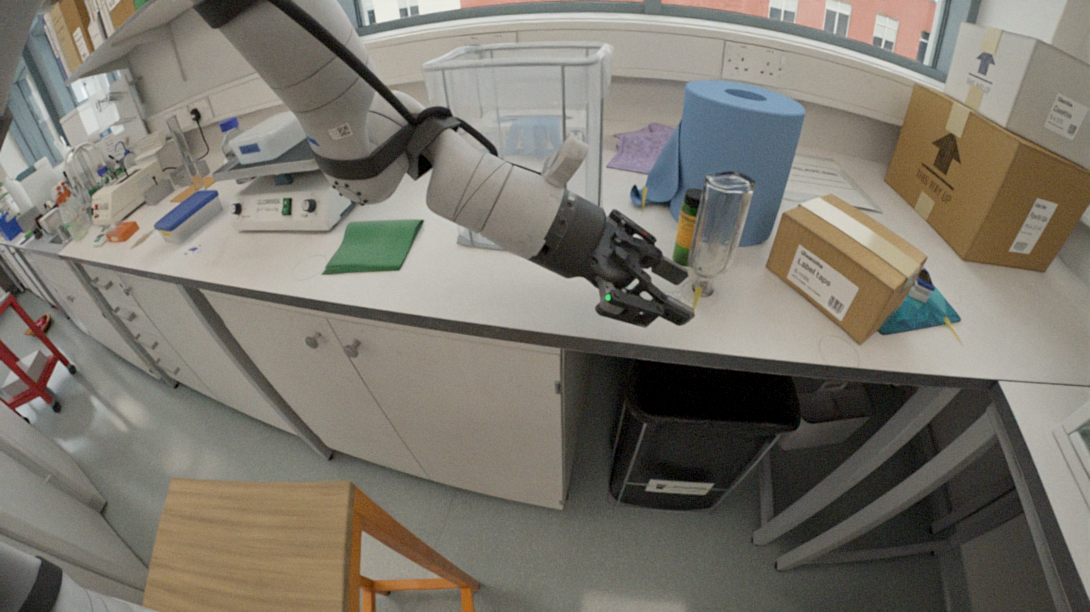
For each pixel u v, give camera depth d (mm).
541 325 434
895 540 835
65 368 1529
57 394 1360
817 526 947
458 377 631
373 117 287
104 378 1482
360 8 1228
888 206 622
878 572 779
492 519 1087
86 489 854
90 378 1476
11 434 583
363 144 261
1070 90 243
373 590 820
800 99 729
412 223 584
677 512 1058
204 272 567
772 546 934
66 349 1669
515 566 978
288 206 594
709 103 423
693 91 444
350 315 493
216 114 1079
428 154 340
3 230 1235
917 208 604
